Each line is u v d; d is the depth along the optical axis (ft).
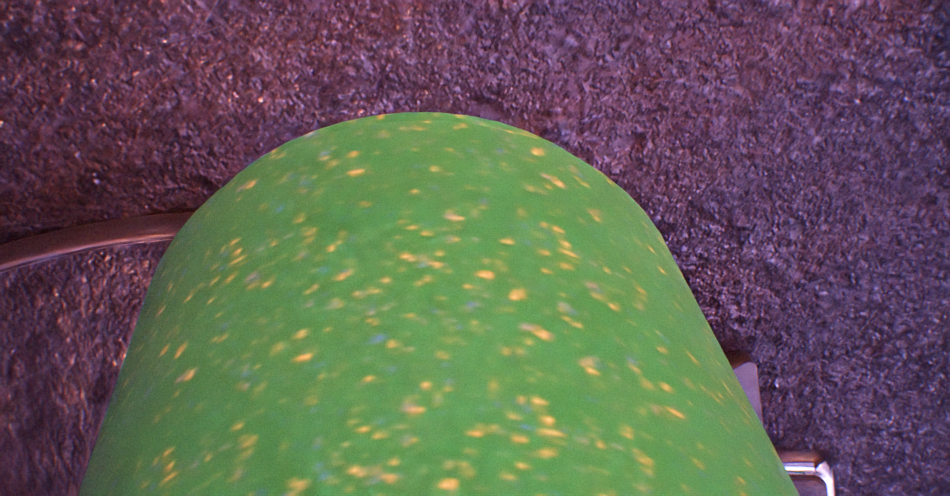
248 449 0.440
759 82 1.179
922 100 1.222
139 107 1.074
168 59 1.062
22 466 0.960
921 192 1.266
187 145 1.096
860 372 1.346
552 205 0.535
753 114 1.192
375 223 0.513
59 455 0.962
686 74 1.161
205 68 1.071
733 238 1.245
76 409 0.987
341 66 1.094
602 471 0.425
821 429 1.368
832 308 1.304
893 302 1.316
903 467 1.415
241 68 1.077
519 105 1.142
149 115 1.079
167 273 0.560
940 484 1.436
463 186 0.531
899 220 1.275
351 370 0.455
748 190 1.226
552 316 0.479
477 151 0.551
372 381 0.449
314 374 0.457
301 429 0.439
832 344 1.323
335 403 0.444
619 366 0.469
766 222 1.245
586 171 0.571
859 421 1.374
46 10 1.026
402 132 0.558
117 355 1.017
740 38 1.157
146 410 0.489
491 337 0.464
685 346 0.503
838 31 1.174
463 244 0.502
